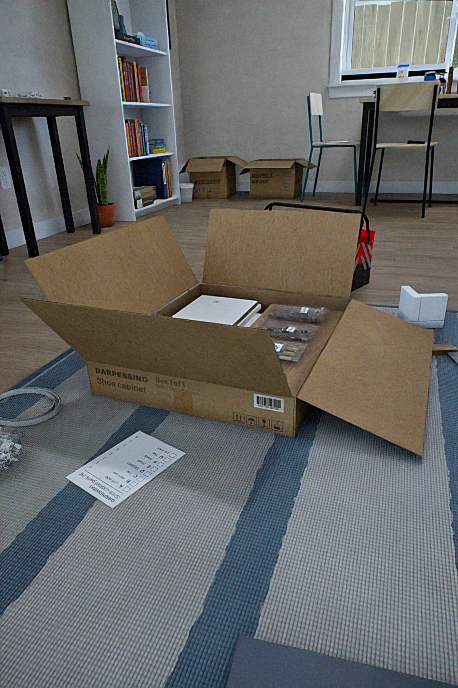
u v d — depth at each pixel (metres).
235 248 1.633
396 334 1.352
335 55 4.041
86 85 3.135
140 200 3.473
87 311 0.891
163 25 3.557
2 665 0.599
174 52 4.364
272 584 0.692
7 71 2.607
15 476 0.927
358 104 4.144
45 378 1.289
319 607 0.657
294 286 1.562
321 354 1.142
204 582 0.699
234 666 0.573
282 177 4.159
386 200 3.787
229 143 4.629
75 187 3.255
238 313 1.478
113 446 1.004
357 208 3.638
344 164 4.378
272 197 4.261
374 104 3.437
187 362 0.967
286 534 0.775
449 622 0.632
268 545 0.756
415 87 2.965
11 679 0.583
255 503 0.841
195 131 4.685
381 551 0.739
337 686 0.550
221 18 4.207
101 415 1.114
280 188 4.203
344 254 1.499
